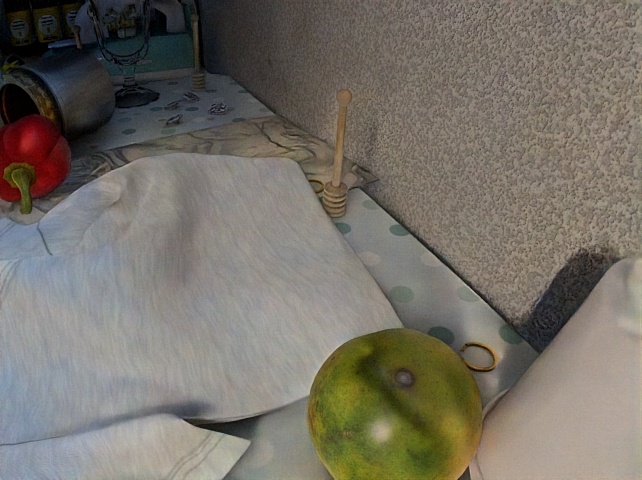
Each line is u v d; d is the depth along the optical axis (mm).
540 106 280
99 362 229
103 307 230
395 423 161
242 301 266
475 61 320
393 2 384
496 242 349
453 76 345
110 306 231
